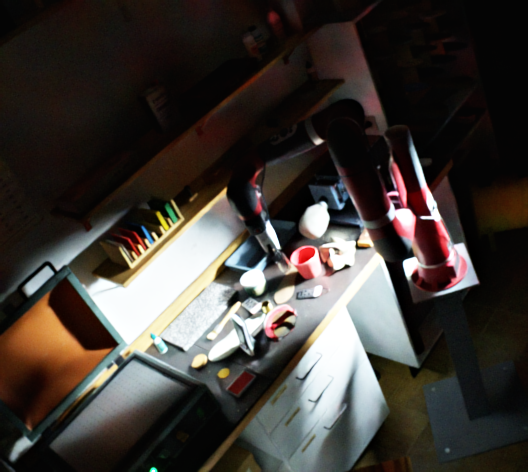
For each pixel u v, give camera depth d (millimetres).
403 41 3139
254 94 2845
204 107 2432
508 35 4858
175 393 2054
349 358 2461
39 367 2161
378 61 3080
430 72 3371
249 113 2839
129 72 2369
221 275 2770
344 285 2396
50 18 2106
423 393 2908
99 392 2212
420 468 2589
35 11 1913
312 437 2361
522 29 4794
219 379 2244
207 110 2392
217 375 2265
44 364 2173
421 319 3099
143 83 2421
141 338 2529
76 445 2022
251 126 2858
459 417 2702
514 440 2493
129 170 2215
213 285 2693
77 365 2241
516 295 3156
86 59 2231
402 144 1920
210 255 2784
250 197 1973
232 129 2780
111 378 2245
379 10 3224
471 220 3783
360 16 2780
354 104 1858
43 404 2144
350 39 2823
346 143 1755
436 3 3427
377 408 2666
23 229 2144
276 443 2214
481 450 2522
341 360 2425
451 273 2169
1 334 1993
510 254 3412
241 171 2020
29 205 2150
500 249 3477
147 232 2334
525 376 2741
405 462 1655
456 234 3074
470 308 3219
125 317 2503
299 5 2975
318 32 2919
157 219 2351
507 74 5060
